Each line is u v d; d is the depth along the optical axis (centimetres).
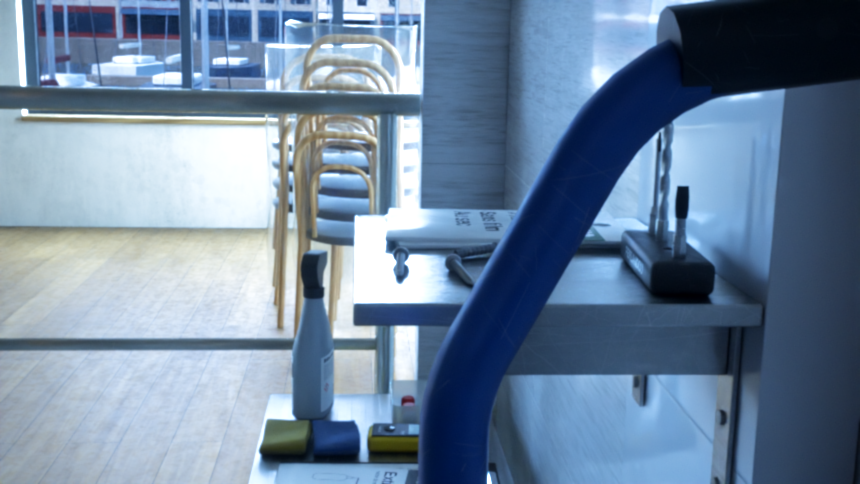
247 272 503.4
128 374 353.7
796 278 54.5
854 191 53.9
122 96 188.4
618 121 34.9
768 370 55.4
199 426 309.3
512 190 182.9
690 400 67.0
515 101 180.3
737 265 58.9
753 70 34.7
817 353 55.4
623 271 61.7
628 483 82.0
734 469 59.2
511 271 35.8
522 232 35.8
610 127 35.0
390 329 200.6
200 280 485.7
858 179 53.8
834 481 56.9
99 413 318.0
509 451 184.3
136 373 354.9
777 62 34.7
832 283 54.7
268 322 419.3
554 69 144.8
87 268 504.5
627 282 59.0
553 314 54.0
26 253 534.1
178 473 276.7
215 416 317.4
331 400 179.5
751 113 57.0
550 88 147.7
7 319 415.7
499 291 35.9
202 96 189.5
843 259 54.5
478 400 36.5
